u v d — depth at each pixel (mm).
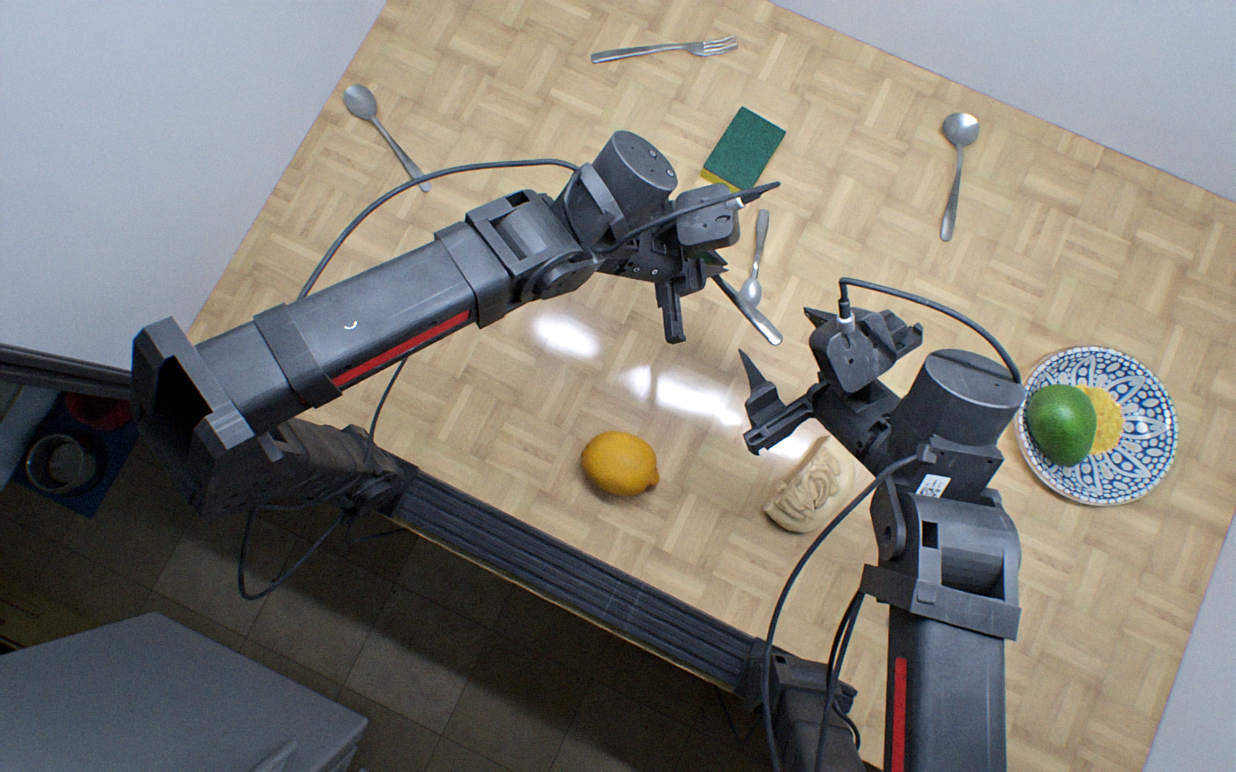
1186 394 814
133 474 1500
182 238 753
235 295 835
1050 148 861
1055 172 857
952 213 838
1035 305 831
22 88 532
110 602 1459
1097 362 801
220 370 354
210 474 352
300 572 1468
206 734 1102
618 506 796
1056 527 791
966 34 799
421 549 1474
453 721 1422
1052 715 760
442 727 1420
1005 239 843
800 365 820
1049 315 829
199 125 705
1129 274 836
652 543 789
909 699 361
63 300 651
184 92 671
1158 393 785
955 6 770
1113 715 760
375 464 637
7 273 588
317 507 1488
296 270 840
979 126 866
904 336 522
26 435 1491
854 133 865
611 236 501
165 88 649
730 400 814
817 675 625
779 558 786
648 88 875
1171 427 779
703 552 787
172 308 787
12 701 979
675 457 804
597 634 1447
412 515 778
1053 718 759
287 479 434
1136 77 749
